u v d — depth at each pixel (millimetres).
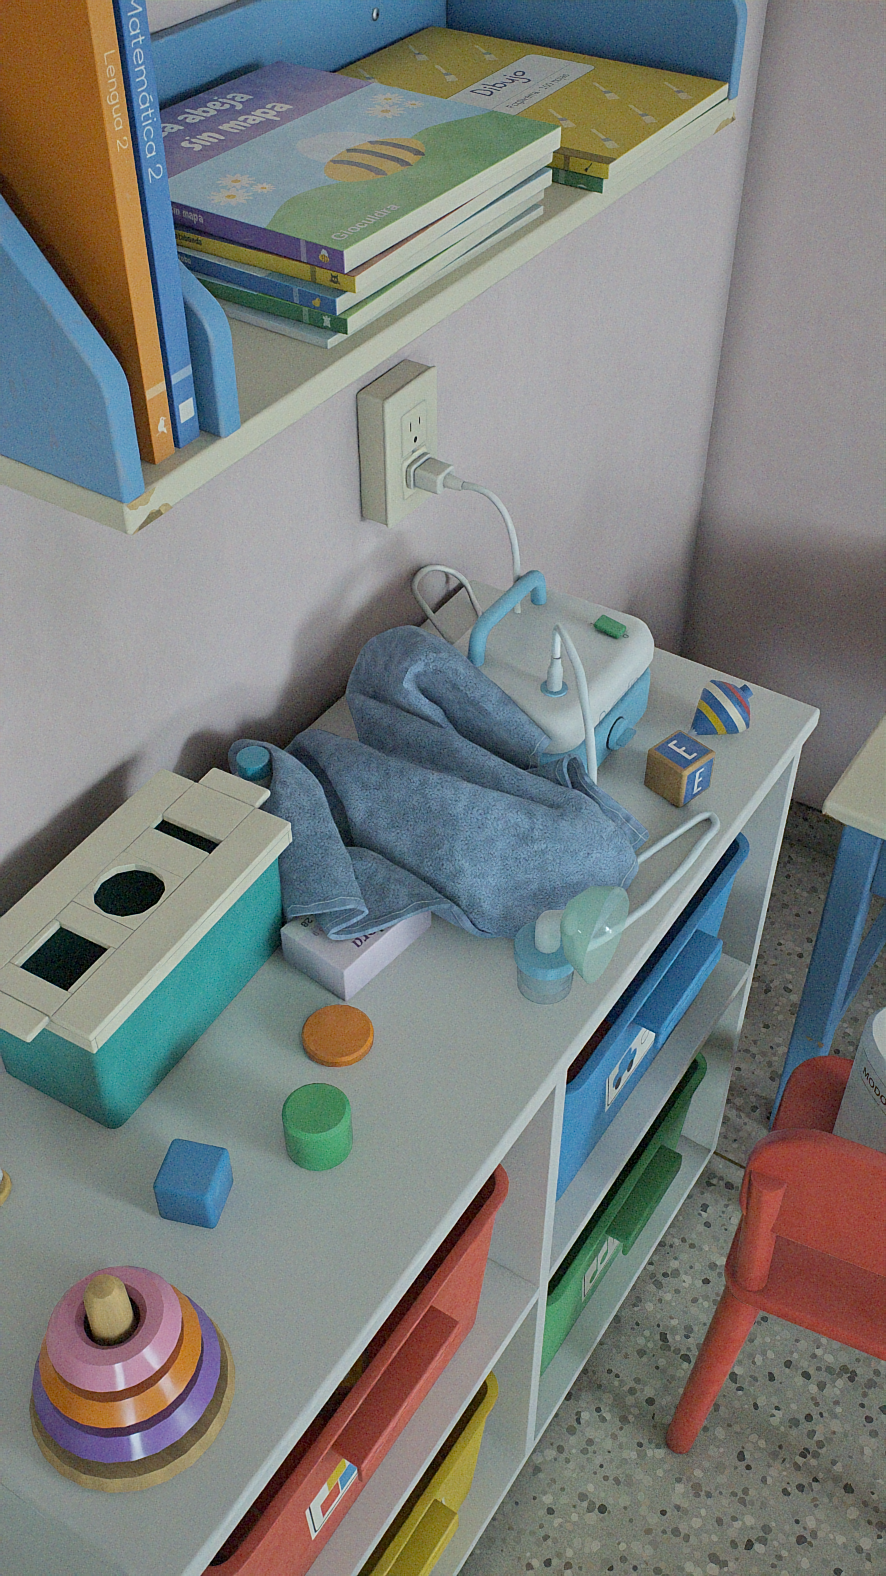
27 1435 834
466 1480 1407
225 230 741
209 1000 1027
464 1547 1421
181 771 1158
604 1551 1471
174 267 609
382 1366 1003
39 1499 810
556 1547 1474
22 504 904
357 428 1187
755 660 2046
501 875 1102
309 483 1159
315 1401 851
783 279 1706
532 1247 1227
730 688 1246
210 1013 1035
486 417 1363
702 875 1160
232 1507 806
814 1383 1596
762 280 1721
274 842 1018
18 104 568
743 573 1974
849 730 2026
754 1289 1340
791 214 1657
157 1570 782
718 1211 1748
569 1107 1193
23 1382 857
